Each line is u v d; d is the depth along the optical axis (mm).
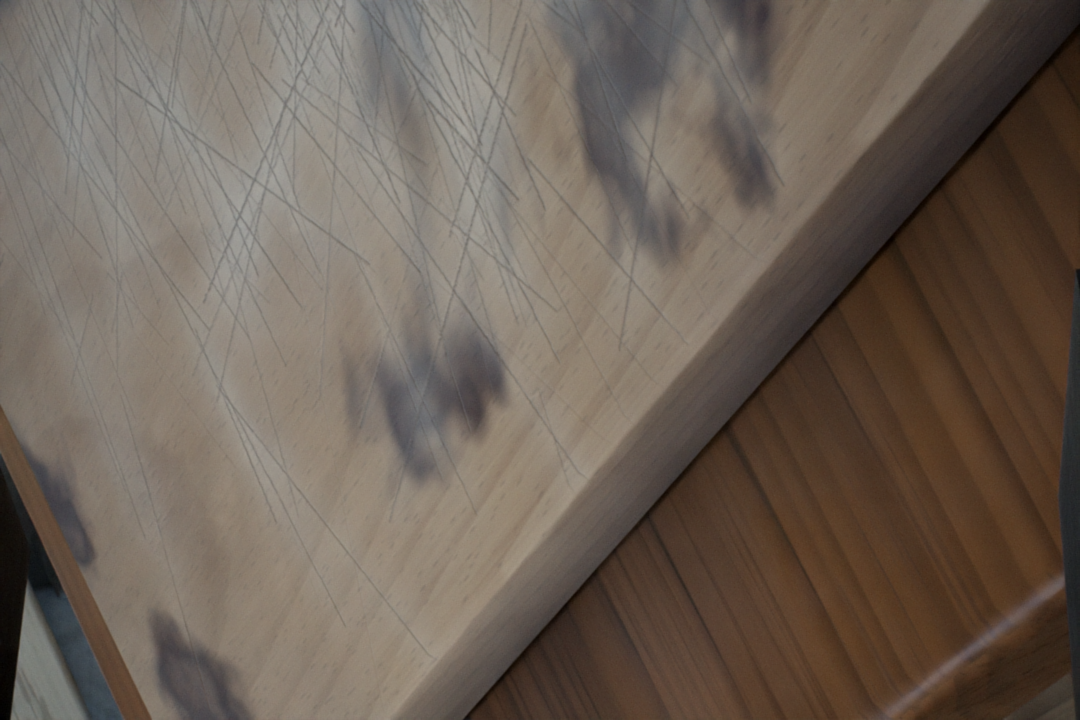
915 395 290
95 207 389
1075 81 260
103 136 382
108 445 406
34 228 407
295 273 349
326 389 350
